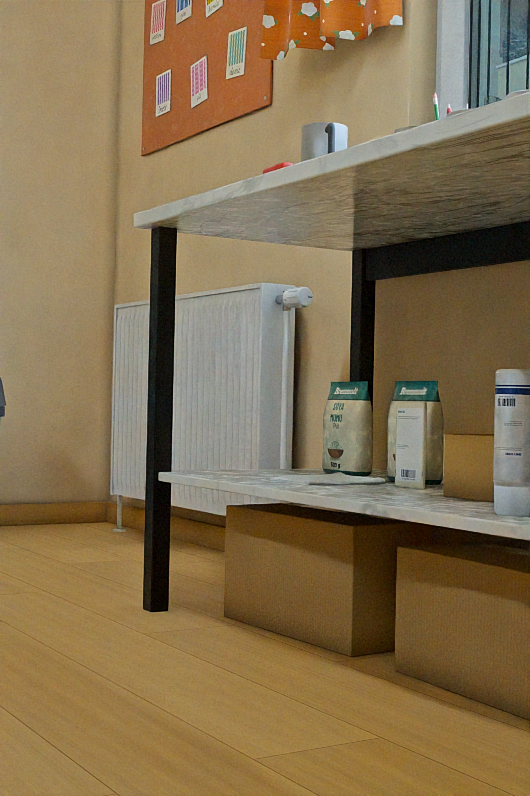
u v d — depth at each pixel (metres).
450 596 1.678
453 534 2.017
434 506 1.618
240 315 2.894
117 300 3.859
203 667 1.794
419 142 1.509
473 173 1.673
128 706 1.557
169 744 1.390
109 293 3.878
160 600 2.254
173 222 2.198
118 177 3.875
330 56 2.790
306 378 2.851
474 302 2.323
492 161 1.588
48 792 1.212
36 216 3.740
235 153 3.185
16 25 3.700
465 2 2.459
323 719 1.515
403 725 1.495
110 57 3.874
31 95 3.728
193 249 3.390
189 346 3.122
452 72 2.484
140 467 3.372
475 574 1.630
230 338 2.928
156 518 2.248
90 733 1.428
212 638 2.015
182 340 3.156
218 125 3.261
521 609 1.545
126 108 3.830
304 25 2.690
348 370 2.697
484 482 1.720
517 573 1.554
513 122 1.368
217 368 2.983
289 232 2.295
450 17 2.494
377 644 1.919
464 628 1.649
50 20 3.761
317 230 2.260
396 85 2.562
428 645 1.722
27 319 3.726
